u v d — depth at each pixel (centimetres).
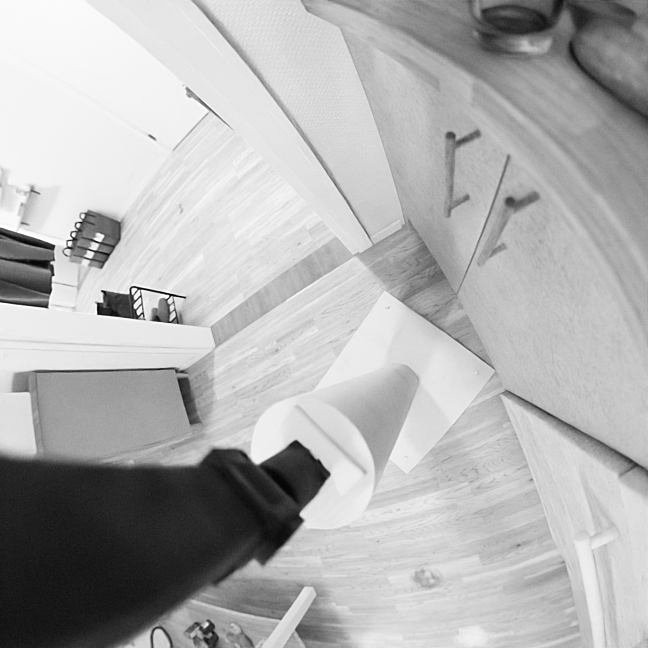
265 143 47.2
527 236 23.1
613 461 18.3
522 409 49.6
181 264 166.8
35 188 149.5
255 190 142.0
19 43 58.1
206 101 34.1
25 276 73.6
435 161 35.4
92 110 128.8
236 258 142.2
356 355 105.3
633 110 7.2
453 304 91.5
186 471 10.3
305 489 19.9
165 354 118.7
